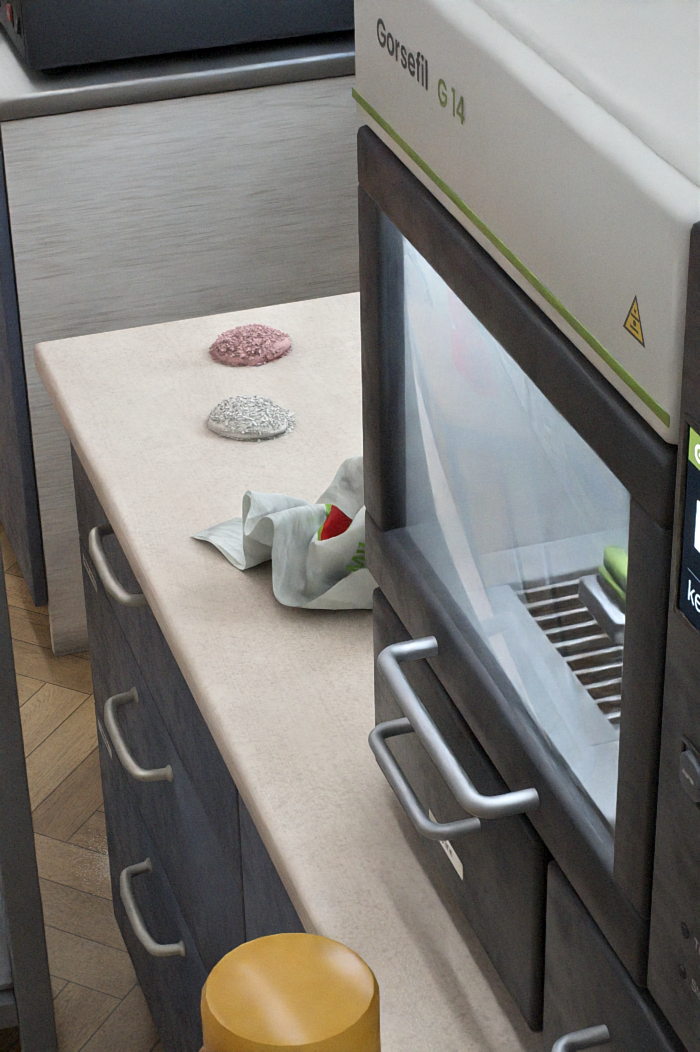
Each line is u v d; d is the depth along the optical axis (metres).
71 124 2.838
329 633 1.780
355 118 2.952
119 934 2.704
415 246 1.308
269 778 1.625
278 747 1.656
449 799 1.438
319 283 3.050
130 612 2.117
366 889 1.520
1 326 2.980
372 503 1.486
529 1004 1.356
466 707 1.370
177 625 1.794
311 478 1.986
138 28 2.833
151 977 2.395
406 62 1.264
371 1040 1.032
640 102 1.055
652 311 1.008
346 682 1.723
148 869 2.263
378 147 1.347
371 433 1.460
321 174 2.975
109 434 2.061
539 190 1.110
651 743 1.102
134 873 2.257
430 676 1.436
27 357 2.970
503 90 1.132
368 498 1.493
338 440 2.042
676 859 1.095
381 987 1.439
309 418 2.078
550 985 1.311
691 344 0.975
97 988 2.626
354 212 3.016
